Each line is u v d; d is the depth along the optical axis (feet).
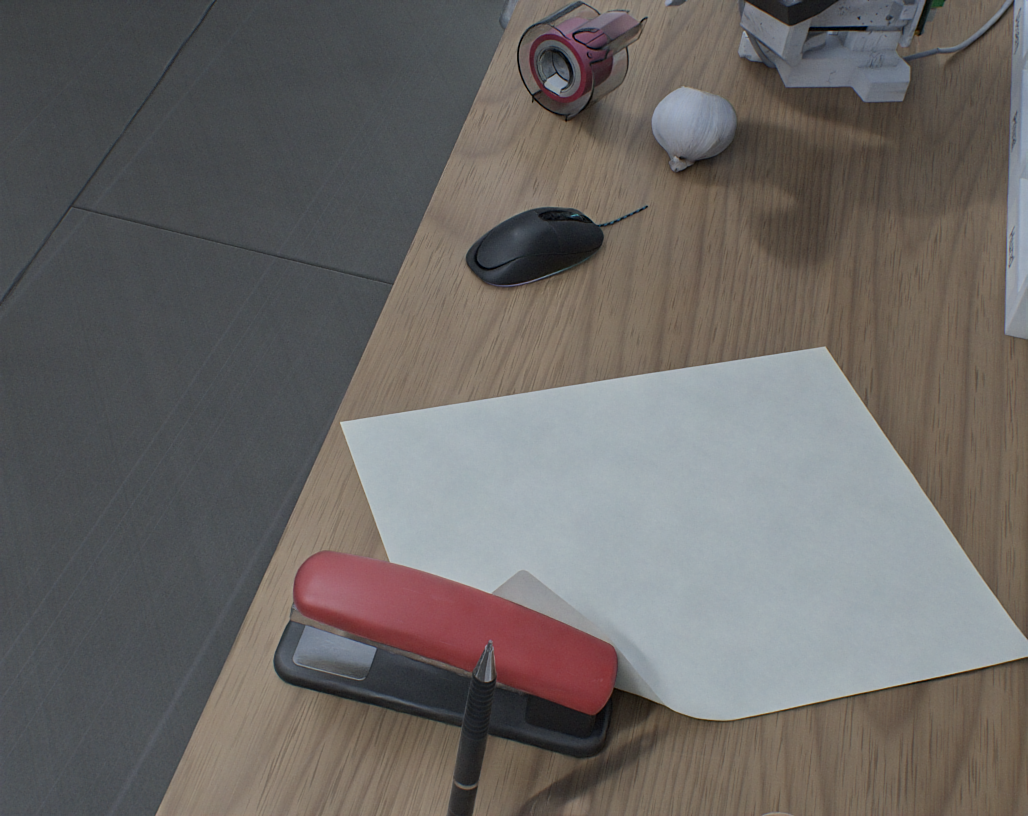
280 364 6.299
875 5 3.459
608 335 2.915
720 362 2.895
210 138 7.275
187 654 5.296
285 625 2.383
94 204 6.861
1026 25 3.686
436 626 2.180
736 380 2.863
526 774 2.248
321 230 6.906
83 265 6.583
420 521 2.550
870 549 2.612
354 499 2.571
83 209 6.838
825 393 2.864
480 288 2.969
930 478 2.744
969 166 3.407
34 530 5.595
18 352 6.194
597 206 3.182
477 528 2.551
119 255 6.650
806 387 2.870
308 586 2.200
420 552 2.504
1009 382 2.939
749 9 3.461
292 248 6.801
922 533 2.649
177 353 6.281
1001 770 2.344
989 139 3.484
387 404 2.730
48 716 5.086
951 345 2.995
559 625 2.242
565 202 3.180
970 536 2.660
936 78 3.634
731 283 3.057
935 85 3.614
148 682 5.207
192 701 5.173
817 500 2.674
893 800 2.287
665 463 2.699
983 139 3.482
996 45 3.755
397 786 2.214
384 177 7.215
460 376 2.798
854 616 2.510
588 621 2.261
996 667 2.474
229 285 6.593
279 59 7.773
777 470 2.715
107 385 6.120
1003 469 2.778
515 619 2.220
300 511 2.541
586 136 3.345
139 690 5.182
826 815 2.257
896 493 2.707
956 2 3.875
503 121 3.351
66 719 5.084
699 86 3.520
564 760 2.271
